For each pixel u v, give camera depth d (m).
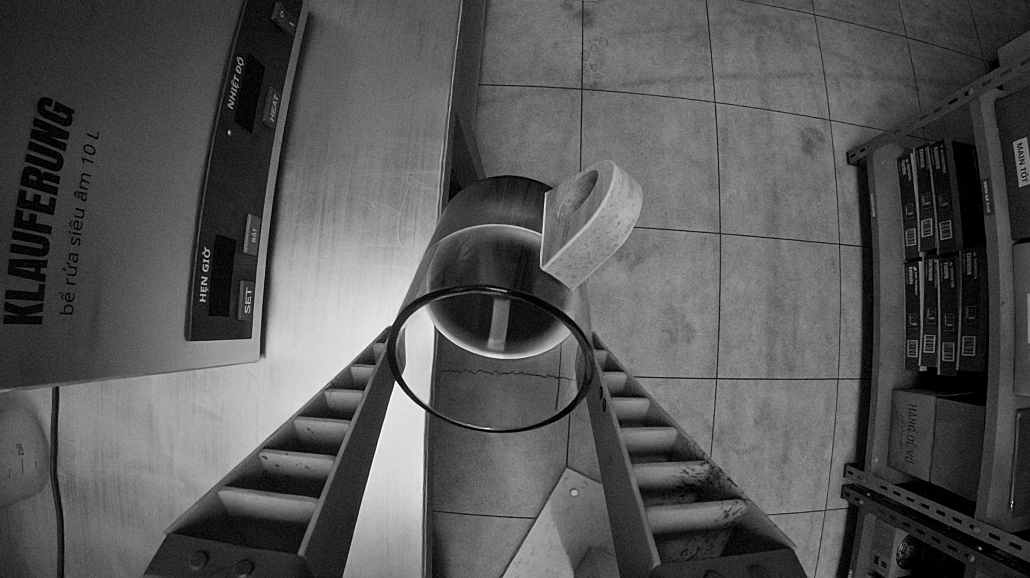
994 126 0.739
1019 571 0.579
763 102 1.259
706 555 0.123
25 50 0.131
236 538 0.113
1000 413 0.696
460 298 0.215
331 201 0.372
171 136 0.231
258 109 0.316
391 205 0.371
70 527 0.352
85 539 0.351
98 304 0.188
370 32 0.383
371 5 0.385
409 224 0.369
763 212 1.235
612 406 0.151
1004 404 0.697
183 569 0.083
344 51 0.382
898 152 1.127
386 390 0.177
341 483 0.121
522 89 1.268
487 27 1.285
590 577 1.044
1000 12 1.287
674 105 1.260
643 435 0.141
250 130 0.309
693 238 1.231
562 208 0.193
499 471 1.193
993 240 0.732
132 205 0.207
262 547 0.117
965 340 0.869
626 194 0.160
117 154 0.192
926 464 0.918
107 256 0.193
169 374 0.363
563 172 1.249
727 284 1.221
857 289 1.215
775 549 0.102
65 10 0.146
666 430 0.141
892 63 1.268
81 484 0.355
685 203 1.239
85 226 0.177
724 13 1.283
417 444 0.357
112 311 0.197
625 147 1.252
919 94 1.260
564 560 1.160
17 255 0.142
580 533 1.165
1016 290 0.706
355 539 0.351
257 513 0.109
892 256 1.105
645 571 0.101
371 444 0.154
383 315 0.364
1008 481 0.684
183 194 0.248
